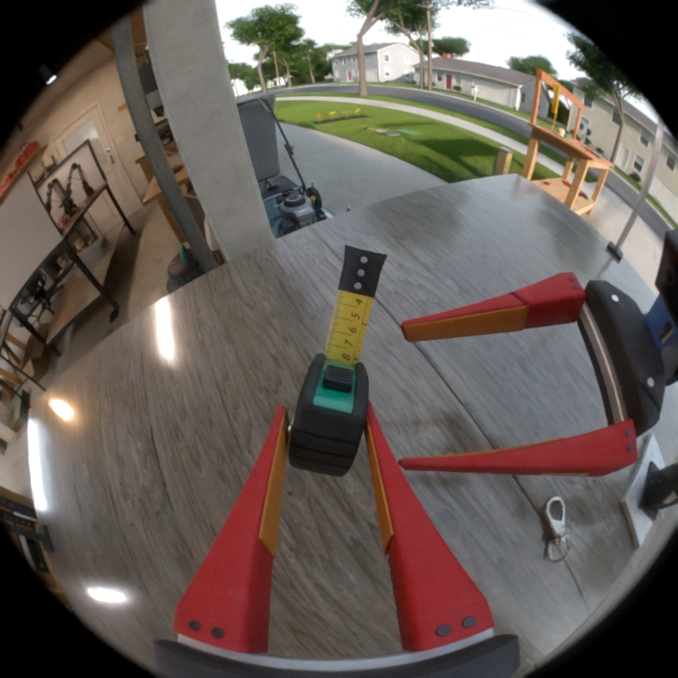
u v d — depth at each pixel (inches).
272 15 286.58
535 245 15.82
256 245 33.99
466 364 11.24
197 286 15.70
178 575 6.33
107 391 11.75
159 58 8.57
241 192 26.92
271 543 3.06
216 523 8.08
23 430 36.39
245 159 23.88
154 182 30.14
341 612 5.82
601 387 4.12
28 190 17.12
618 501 5.46
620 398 3.11
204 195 24.58
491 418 9.72
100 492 8.15
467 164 96.64
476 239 16.18
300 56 1283.94
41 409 10.89
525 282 13.75
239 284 15.29
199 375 12.02
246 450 9.90
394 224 17.43
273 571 6.97
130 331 14.24
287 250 16.64
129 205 102.10
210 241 55.77
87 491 7.99
